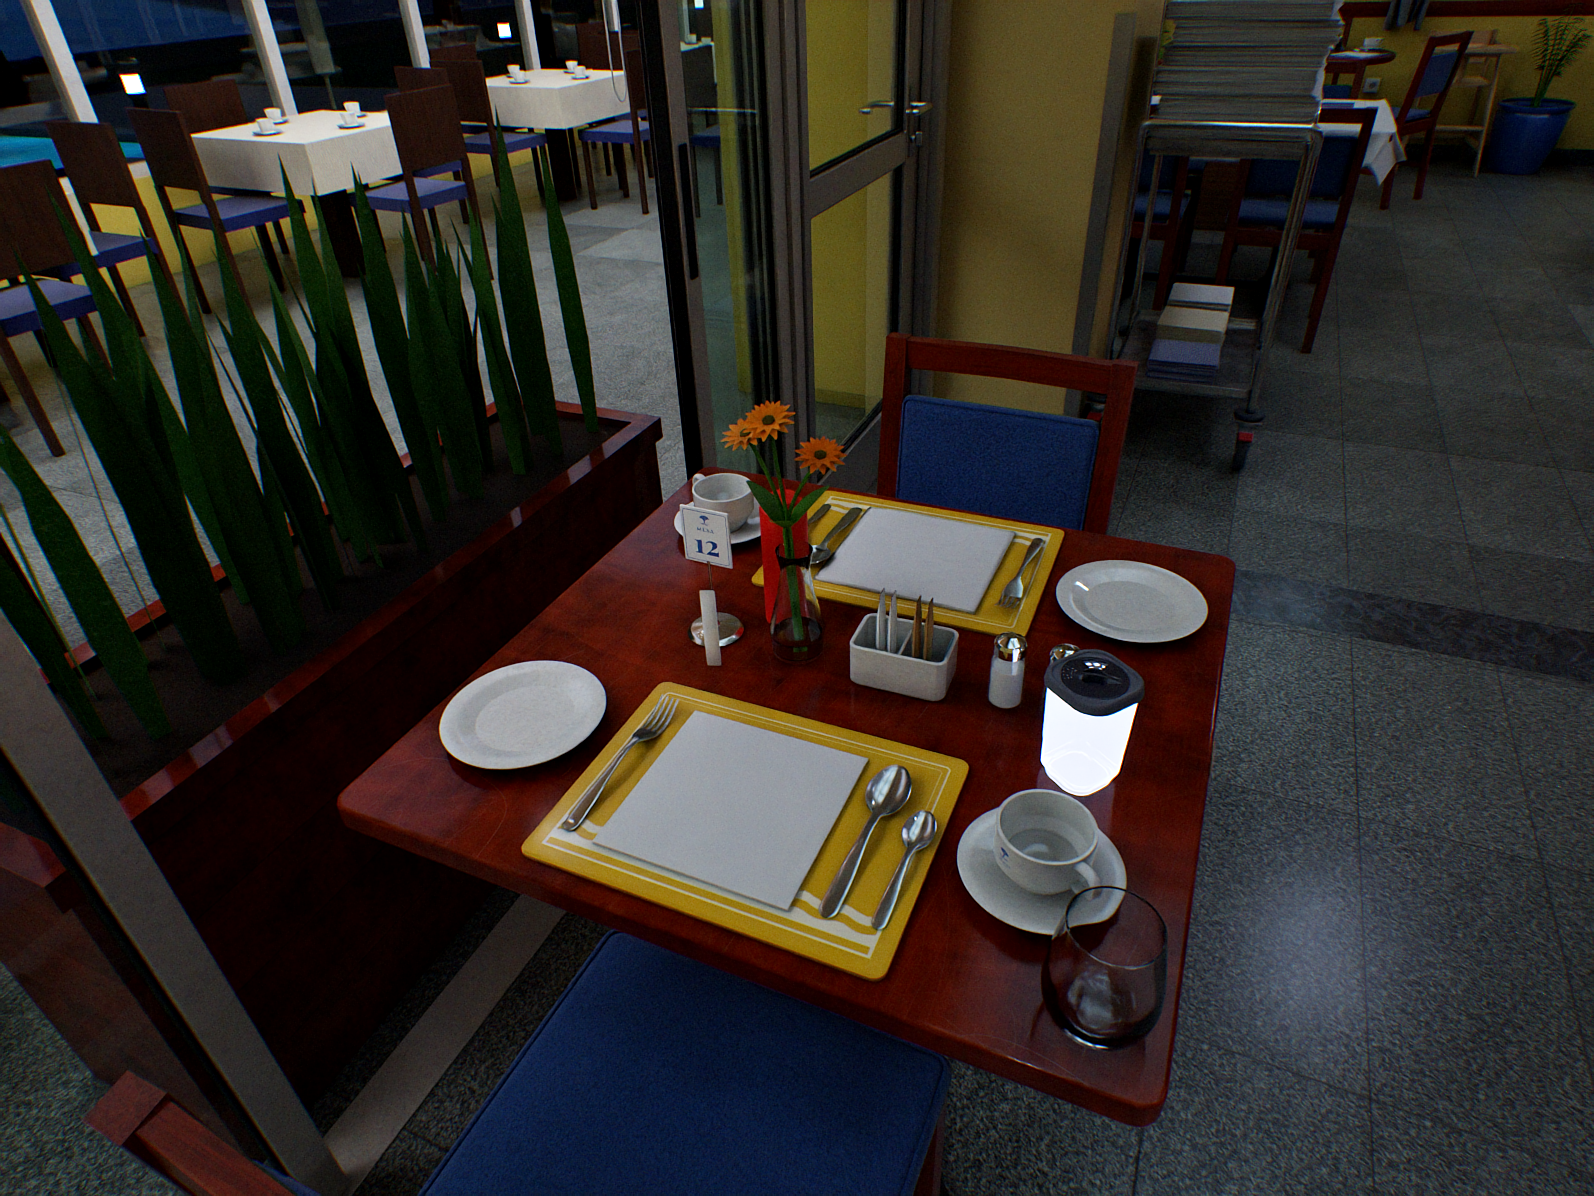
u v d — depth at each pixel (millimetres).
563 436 1956
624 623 1204
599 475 1823
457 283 1678
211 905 1237
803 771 967
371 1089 1493
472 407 1751
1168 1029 738
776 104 1878
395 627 1418
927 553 1297
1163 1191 1337
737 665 1126
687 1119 965
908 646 1086
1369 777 1962
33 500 1032
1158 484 3013
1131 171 2785
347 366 1390
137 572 2793
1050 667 907
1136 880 854
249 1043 1150
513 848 909
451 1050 1541
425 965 1663
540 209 6470
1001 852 819
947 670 1042
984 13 2656
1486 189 6001
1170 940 802
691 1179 916
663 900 848
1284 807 1904
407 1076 1508
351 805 963
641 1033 1036
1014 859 804
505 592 1655
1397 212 5620
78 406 1078
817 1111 962
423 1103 1476
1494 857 1786
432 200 4710
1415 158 6784
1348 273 4704
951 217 2982
